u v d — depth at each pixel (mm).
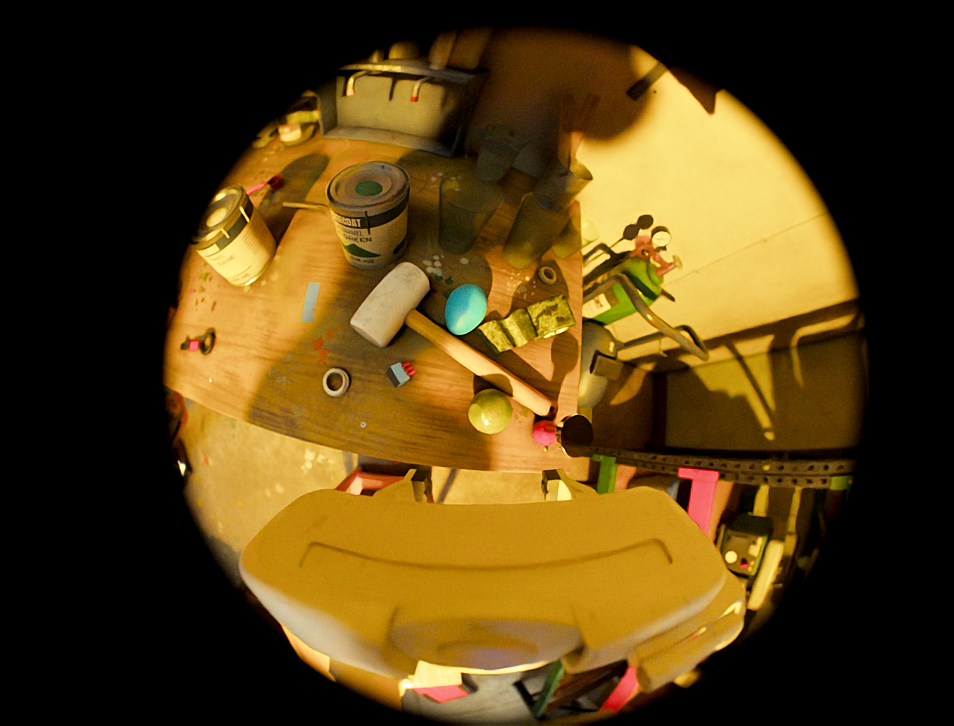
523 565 63
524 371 369
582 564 64
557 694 591
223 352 160
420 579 54
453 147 338
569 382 405
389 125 291
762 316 741
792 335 751
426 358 305
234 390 168
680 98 164
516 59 168
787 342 835
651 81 152
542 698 605
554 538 75
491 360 317
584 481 1471
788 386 851
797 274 413
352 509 78
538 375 379
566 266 450
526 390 333
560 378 397
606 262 769
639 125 267
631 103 222
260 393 191
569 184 381
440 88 221
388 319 240
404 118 281
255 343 192
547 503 99
